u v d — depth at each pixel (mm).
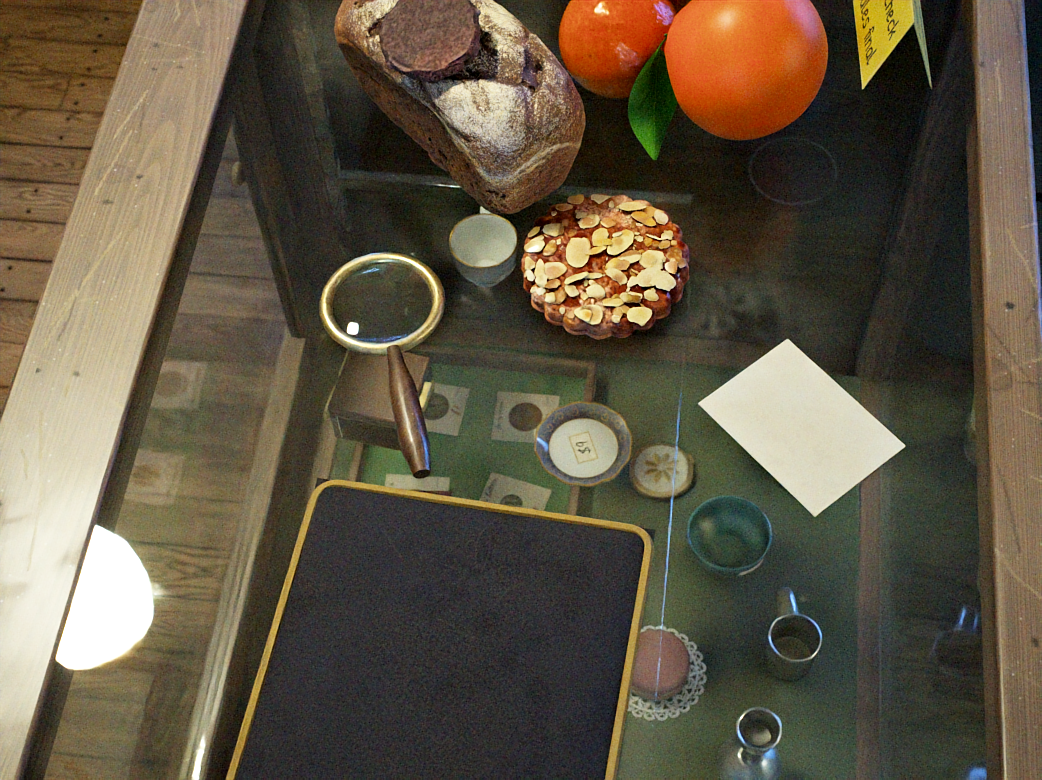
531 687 808
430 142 975
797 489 873
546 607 832
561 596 835
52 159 2224
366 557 850
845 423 894
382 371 1188
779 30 914
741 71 916
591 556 847
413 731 798
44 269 2122
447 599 835
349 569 846
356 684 811
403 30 912
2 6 2385
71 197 2186
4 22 2368
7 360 2047
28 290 2105
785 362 917
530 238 958
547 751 789
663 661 1361
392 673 813
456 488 1482
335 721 801
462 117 911
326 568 847
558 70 933
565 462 1185
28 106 2277
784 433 892
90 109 2271
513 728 796
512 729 796
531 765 786
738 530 1448
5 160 2225
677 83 947
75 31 2353
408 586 840
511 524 859
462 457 1499
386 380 1184
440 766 788
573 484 1167
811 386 908
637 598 836
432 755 791
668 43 957
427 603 834
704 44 923
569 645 819
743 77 917
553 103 922
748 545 1440
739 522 1448
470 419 1521
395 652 820
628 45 976
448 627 826
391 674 813
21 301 2096
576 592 836
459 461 1497
